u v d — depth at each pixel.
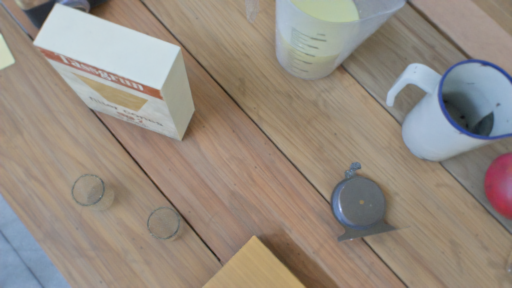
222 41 0.605
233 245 0.527
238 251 0.481
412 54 0.619
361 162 0.568
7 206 1.297
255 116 0.577
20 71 0.574
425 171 0.570
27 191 0.530
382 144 0.577
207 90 0.583
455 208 0.558
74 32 0.412
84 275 0.507
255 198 0.546
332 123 0.581
